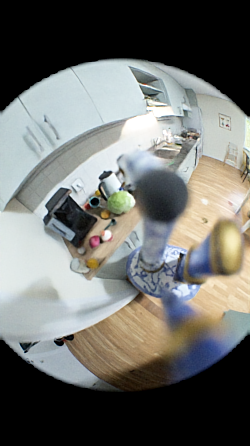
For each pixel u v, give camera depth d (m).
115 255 0.686
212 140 1.461
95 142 0.673
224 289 0.618
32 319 0.080
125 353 0.559
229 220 0.138
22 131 0.118
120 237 0.579
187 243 1.189
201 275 0.191
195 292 0.366
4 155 0.115
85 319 0.220
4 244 0.161
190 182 1.731
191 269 0.260
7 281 0.098
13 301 0.072
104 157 0.825
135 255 0.616
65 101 0.144
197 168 1.897
